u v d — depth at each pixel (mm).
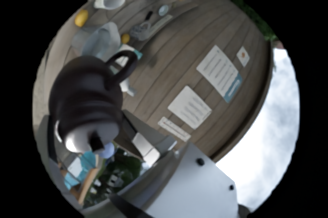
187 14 319
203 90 529
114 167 13508
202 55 451
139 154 662
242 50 381
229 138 667
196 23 353
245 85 494
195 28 374
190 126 616
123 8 102
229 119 598
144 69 491
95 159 3422
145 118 597
